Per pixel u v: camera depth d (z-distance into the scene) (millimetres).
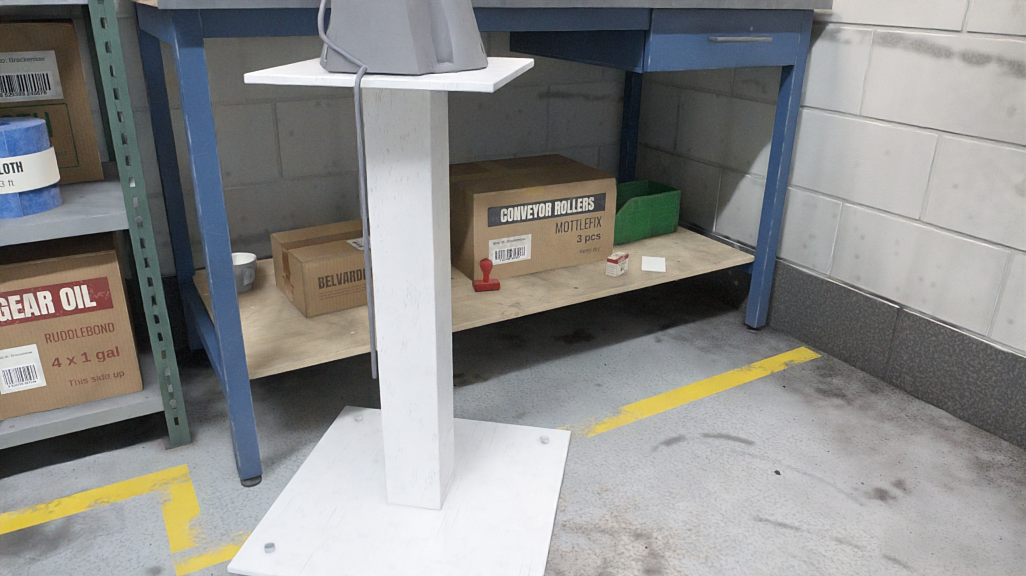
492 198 1701
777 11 1651
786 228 1954
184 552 1211
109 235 1413
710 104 2106
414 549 1211
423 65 946
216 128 1758
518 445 1492
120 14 1580
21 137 1227
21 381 1340
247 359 1387
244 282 1665
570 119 2277
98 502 1321
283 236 1658
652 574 1186
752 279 1985
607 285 1761
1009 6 1390
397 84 912
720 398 1701
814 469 1453
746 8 1560
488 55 2065
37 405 1369
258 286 1719
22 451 1458
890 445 1533
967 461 1482
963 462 1479
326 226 1730
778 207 1886
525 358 1869
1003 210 1469
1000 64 1424
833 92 1757
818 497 1372
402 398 1225
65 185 1453
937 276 1616
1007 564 1211
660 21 1493
